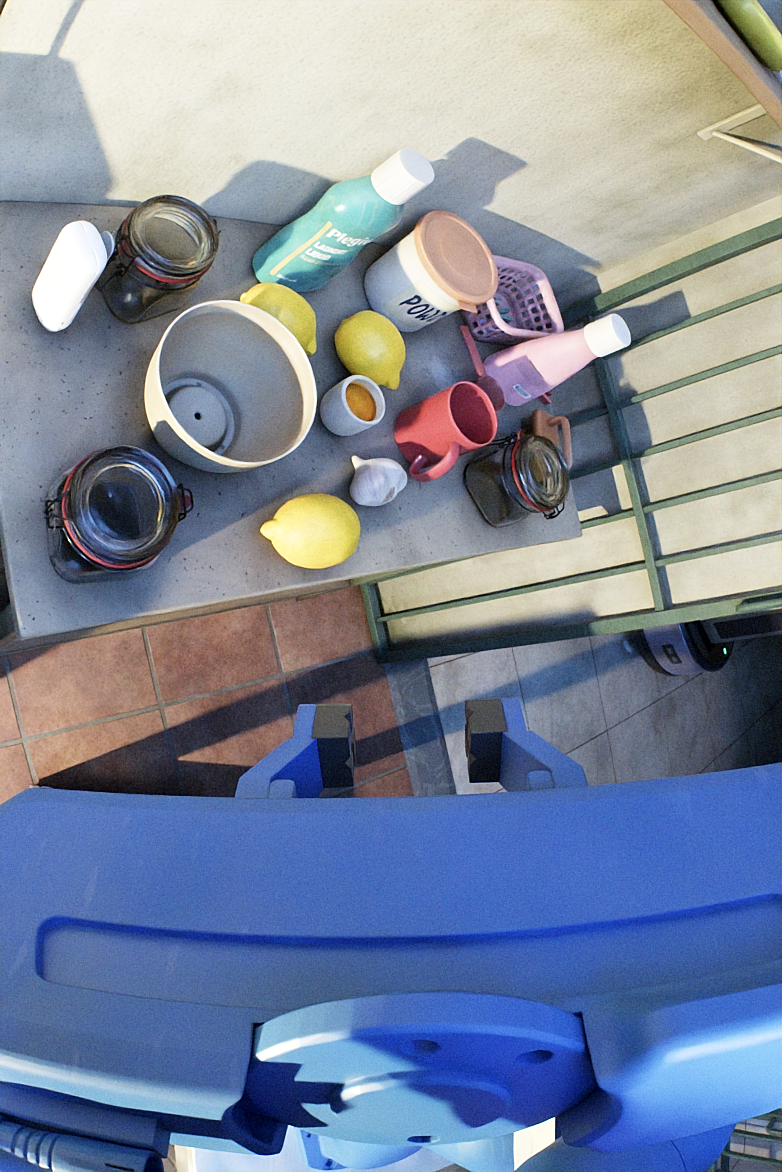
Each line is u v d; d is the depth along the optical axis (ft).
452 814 0.461
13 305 1.827
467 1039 0.282
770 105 1.370
